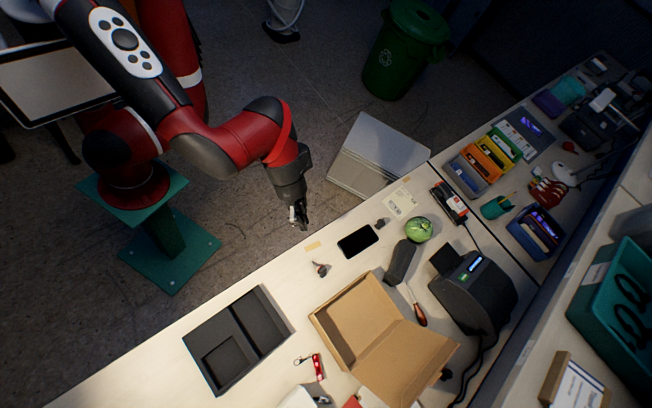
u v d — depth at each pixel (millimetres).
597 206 1508
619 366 486
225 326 723
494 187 1351
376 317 878
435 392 831
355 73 2919
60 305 1350
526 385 437
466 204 1244
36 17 450
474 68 3779
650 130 1079
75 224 1524
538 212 1245
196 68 681
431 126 2896
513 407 415
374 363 728
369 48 3219
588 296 523
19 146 1619
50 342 1279
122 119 655
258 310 782
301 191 635
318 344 794
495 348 957
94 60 397
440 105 3124
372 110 2727
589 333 500
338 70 2855
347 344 815
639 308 587
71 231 1504
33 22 452
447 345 670
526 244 1199
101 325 1362
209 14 2650
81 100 604
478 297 914
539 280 1162
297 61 2724
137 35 410
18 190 1517
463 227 1170
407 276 982
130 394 629
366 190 2108
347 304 869
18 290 1328
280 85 2500
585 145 1774
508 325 1015
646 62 2774
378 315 883
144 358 665
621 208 758
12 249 1392
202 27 2539
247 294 792
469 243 1139
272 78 2510
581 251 638
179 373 672
